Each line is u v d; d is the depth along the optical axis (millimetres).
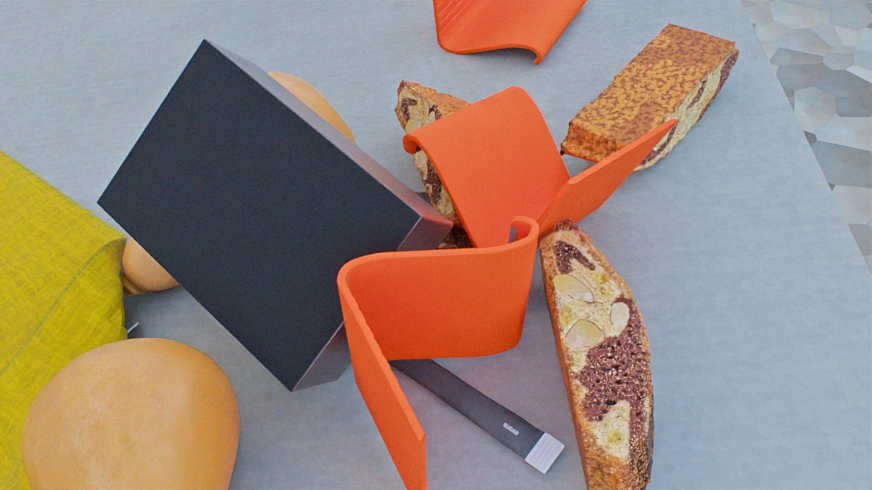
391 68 437
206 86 277
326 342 256
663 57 350
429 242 271
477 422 264
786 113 349
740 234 305
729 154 338
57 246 378
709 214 316
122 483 216
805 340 267
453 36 441
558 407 267
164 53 501
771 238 301
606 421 222
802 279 285
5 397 299
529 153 321
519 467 254
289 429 282
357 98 423
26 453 228
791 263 291
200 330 324
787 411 250
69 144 446
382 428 254
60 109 476
